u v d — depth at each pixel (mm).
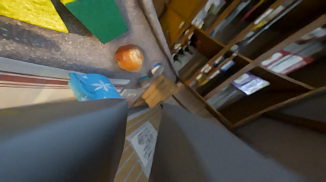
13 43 147
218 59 881
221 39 1109
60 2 140
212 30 851
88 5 139
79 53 190
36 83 192
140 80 424
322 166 577
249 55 1021
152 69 424
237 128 1044
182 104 1287
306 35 723
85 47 188
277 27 944
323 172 562
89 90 204
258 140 811
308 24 673
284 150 682
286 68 769
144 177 458
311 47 903
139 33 241
